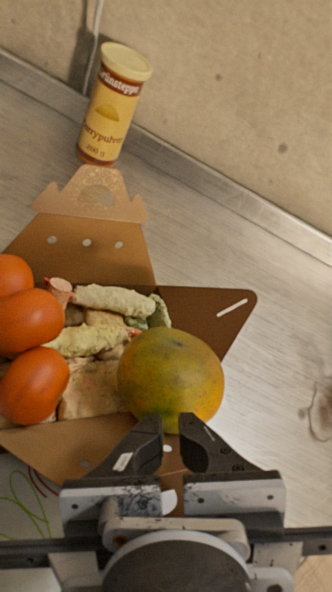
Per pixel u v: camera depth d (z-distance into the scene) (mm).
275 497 171
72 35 578
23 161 520
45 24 578
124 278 385
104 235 343
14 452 252
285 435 425
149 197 583
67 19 566
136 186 587
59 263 345
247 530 166
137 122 637
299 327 543
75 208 318
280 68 539
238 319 351
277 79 549
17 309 245
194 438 218
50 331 256
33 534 284
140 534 154
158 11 532
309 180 627
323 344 542
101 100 508
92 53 550
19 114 577
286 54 527
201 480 174
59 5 558
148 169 627
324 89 542
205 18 524
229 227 621
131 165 614
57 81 595
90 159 565
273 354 491
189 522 156
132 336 354
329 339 553
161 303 391
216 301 368
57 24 574
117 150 568
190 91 587
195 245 559
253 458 393
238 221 641
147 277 395
